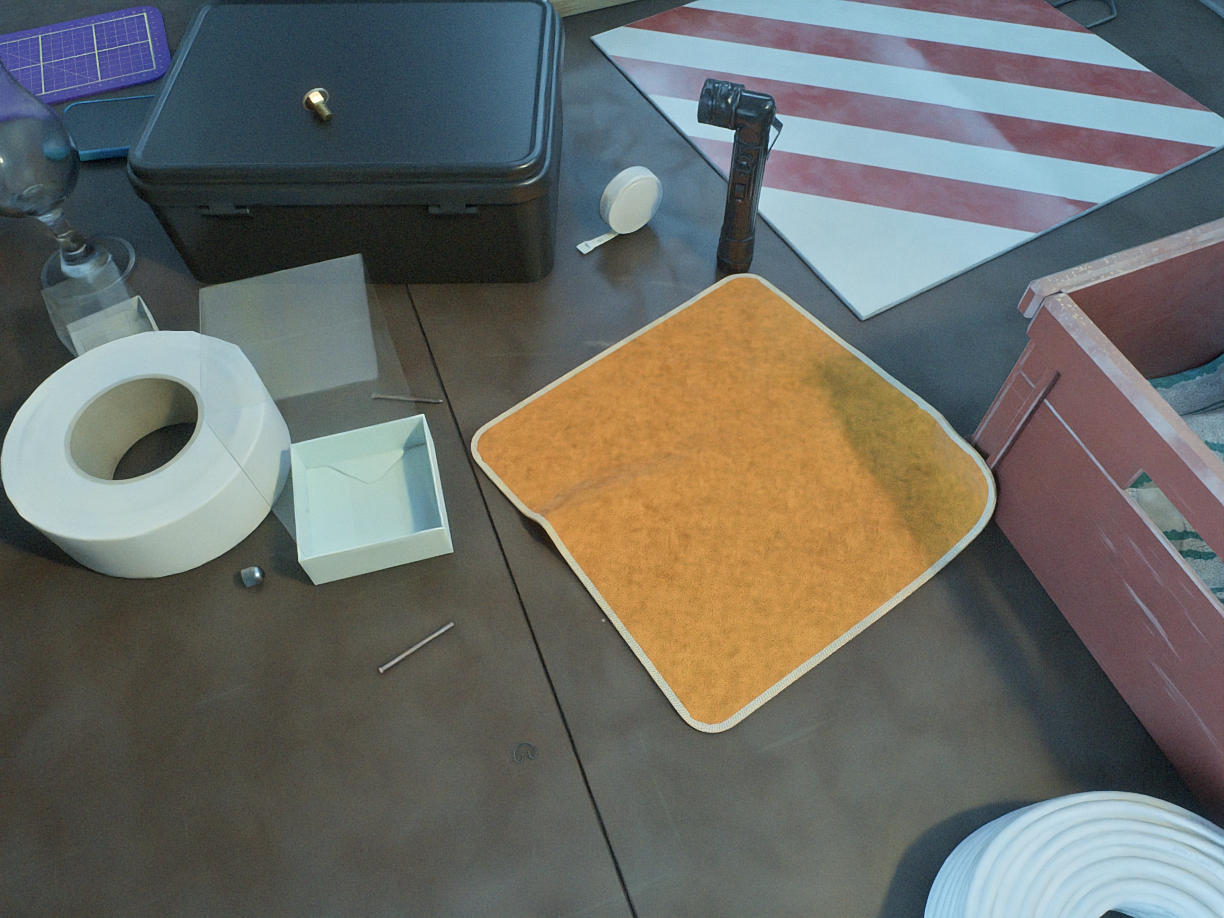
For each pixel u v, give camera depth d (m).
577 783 0.468
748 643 0.506
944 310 0.648
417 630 0.517
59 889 0.443
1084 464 0.454
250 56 0.654
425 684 0.499
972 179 0.721
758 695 0.490
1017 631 0.512
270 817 0.461
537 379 0.617
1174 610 0.427
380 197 0.592
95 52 0.835
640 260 0.680
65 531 0.494
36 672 0.506
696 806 0.461
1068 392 0.448
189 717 0.490
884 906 0.435
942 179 0.721
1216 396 0.566
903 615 0.518
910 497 0.559
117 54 0.833
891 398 0.598
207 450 0.522
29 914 0.437
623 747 0.478
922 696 0.492
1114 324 0.479
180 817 0.462
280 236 0.628
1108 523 0.451
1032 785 0.465
